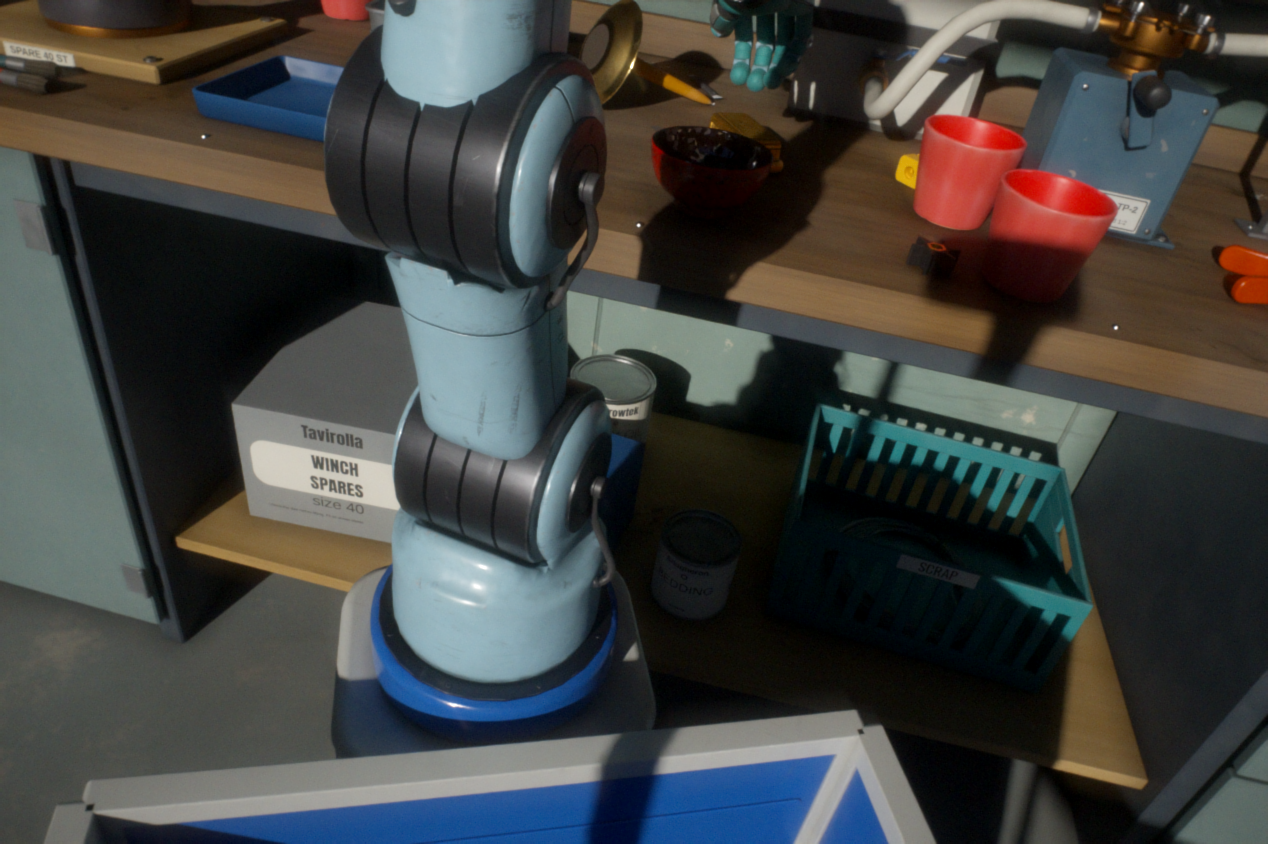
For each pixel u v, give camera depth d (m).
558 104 0.391
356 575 1.308
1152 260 0.944
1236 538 1.123
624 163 0.963
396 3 0.365
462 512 0.572
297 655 1.435
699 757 0.627
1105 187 0.942
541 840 0.661
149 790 0.550
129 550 1.278
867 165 1.071
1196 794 1.163
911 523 1.541
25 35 1.000
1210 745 1.086
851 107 1.176
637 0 1.354
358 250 1.708
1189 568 1.215
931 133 0.892
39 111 0.874
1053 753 1.208
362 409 1.281
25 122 0.872
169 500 1.295
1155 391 0.788
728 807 0.685
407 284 0.450
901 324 0.803
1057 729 1.242
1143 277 0.901
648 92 1.200
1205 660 1.128
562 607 0.625
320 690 1.388
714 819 0.693
